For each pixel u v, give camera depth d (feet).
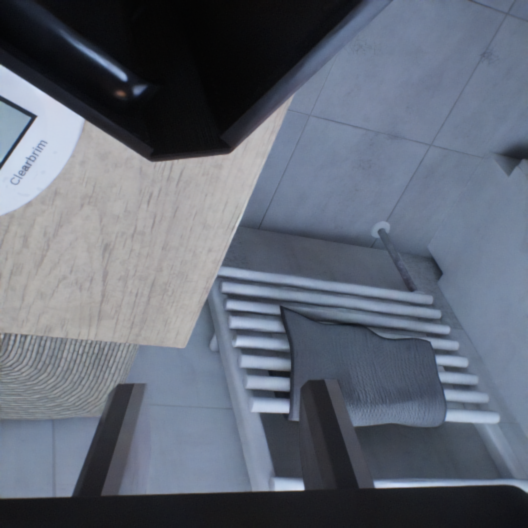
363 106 4.623
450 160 5.105
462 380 4.167
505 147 5.144
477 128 4.967
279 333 3.929
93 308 1.268
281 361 3.686
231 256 4.738
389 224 5.390
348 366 3.828
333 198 5.088
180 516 0.334
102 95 0.466
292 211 5.080
